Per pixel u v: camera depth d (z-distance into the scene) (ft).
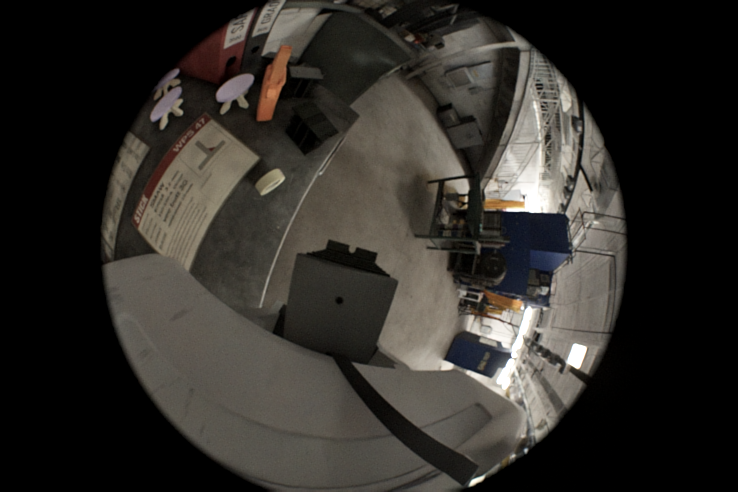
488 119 7.450
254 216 0.770
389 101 4.787
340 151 3.714
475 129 7.487
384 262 5.144
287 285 3.182
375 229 4.761
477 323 28.102
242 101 0.463
